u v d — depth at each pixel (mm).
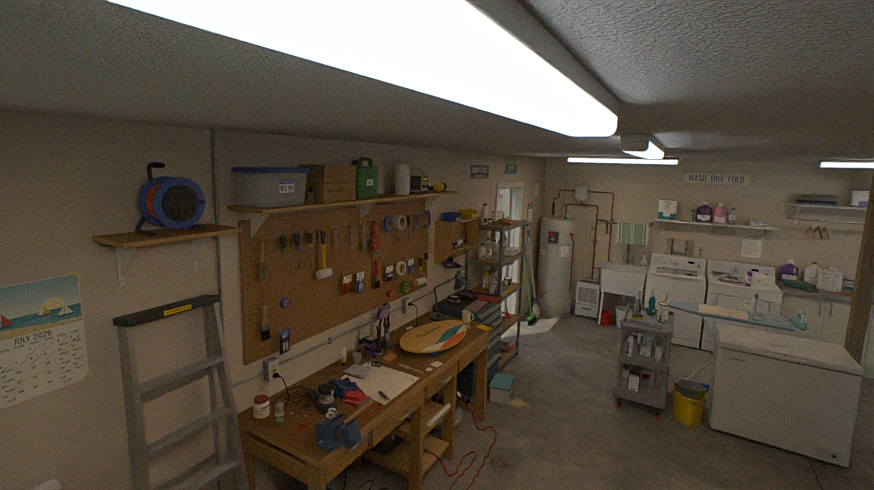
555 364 5064
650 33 437
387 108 1120
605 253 6760
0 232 1498
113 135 1754
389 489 3054
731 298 5273
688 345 5586
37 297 1596
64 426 1707
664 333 3791
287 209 2210
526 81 401
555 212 7097
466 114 1209
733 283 5368
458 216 4159
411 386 2734
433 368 2984
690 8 367
